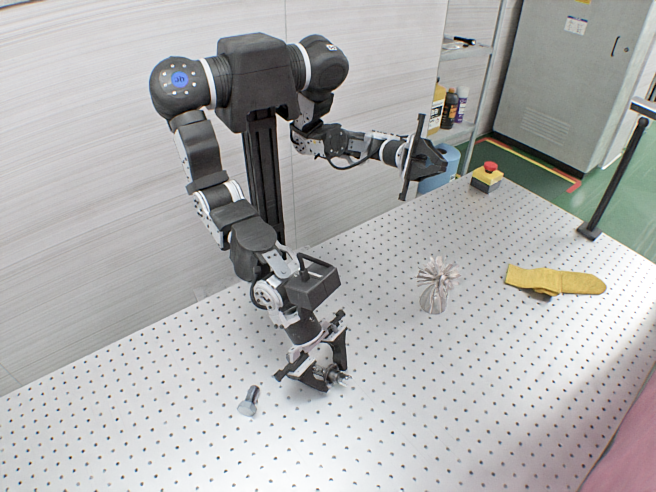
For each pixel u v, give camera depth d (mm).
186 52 872
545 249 921
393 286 824
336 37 1112
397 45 1278
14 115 693
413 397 627
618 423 566
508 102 2949
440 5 1287
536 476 516
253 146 772
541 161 2927
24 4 592
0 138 696
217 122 1036
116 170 925
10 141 714
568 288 807
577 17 2213
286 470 533
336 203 1556
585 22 2186
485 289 817
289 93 711
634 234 2214
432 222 1000
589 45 2237
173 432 569
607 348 688
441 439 569
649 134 3593
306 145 921
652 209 2448
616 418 573
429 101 1560
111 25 728
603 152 2729
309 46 728
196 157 640
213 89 637
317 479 523
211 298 792
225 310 768
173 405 606
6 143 710
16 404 574
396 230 972
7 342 946
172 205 1091
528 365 668
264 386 641
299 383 647
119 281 1110
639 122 749
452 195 1101
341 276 847
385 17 1176
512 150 3056
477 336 722
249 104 680
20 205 801
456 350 699
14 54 629
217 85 637
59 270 959
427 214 1027
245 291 809
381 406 615
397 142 744
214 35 890
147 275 1167
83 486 485
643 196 2582
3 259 833
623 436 515
